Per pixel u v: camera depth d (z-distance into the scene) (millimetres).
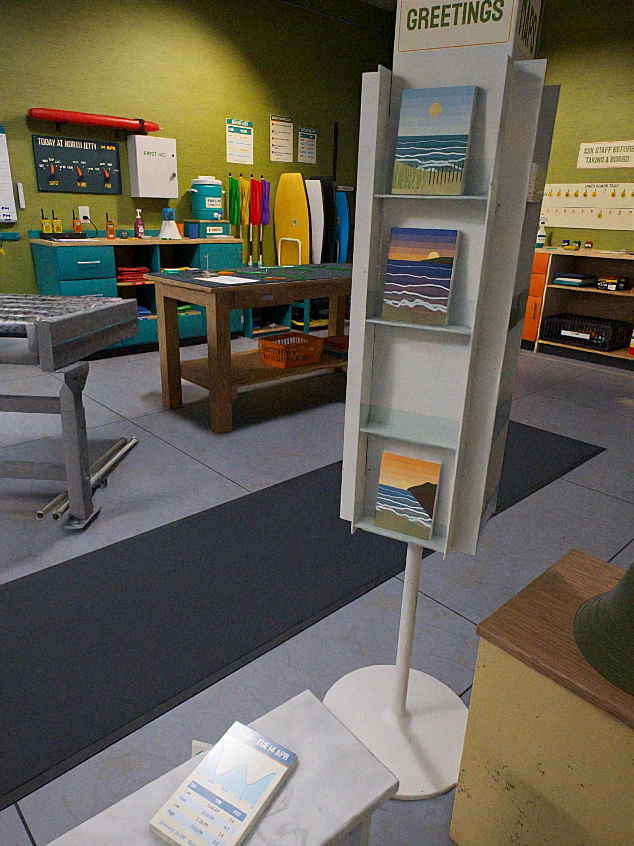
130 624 1720
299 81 5630
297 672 1567
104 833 663
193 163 5122
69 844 651
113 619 1738
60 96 4277
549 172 5317
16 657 1583
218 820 669
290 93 5598
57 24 4141
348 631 1724
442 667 1599
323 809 697
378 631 1728
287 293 3210
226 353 3063
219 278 3147
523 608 1032
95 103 4451
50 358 1987
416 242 945
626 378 4517
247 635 1690
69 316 2106
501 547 2181
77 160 4457
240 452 2952
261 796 697
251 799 693
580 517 2415
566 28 4960
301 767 749
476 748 1057
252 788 707
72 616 1746
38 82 4159
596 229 5125
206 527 2249
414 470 1069
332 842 672
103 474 2577
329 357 3806
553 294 5186
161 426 3265
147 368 4400
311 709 836
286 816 688
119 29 4424
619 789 861
